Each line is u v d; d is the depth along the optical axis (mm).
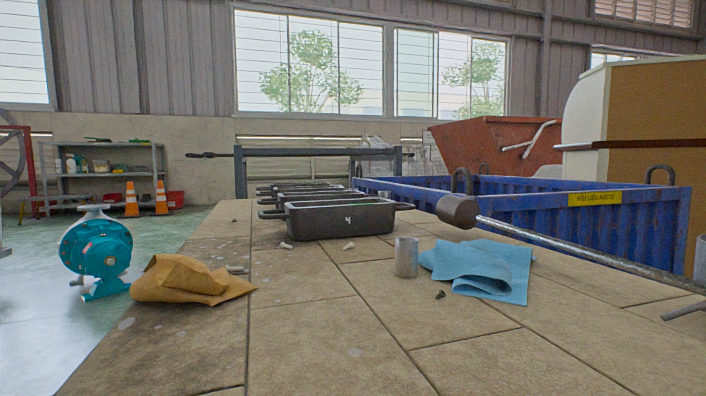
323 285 390
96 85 4759
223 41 5194
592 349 252
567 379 218
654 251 985
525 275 407
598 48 7561
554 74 7248
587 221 912
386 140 6008
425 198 986
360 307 328
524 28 6895
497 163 2862
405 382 216
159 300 337
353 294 363
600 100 1272
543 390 208
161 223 3705
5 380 1055
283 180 5555
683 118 1201
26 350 1223
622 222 932
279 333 280
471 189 797
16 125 4008
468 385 213
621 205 924
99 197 4747
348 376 223
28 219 4051
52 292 1763
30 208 4521
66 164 4430
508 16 6748
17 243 2848
